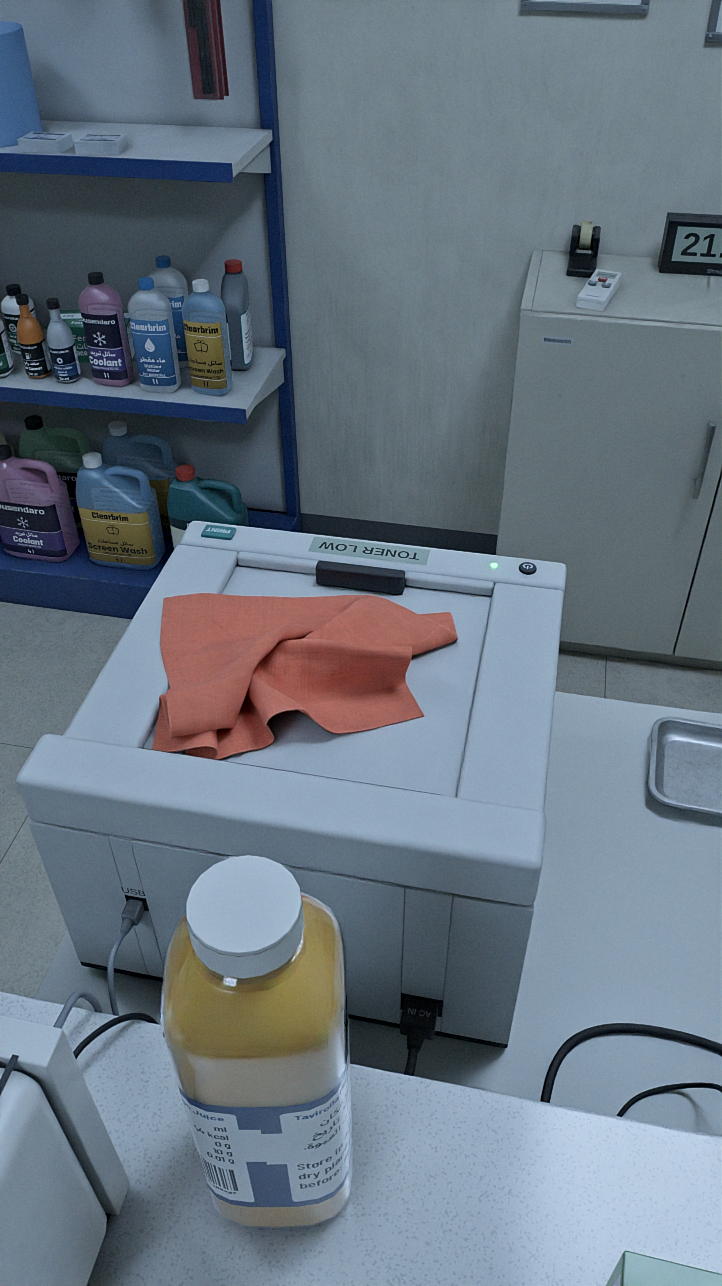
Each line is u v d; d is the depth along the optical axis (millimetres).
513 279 2237
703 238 1999
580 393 1990
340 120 2091
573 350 1935
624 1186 513
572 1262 487
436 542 2758
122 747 691
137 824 673
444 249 2225
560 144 2033
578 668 2439
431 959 707
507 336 2328
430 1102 548
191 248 2311
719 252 2012
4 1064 398
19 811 2112
